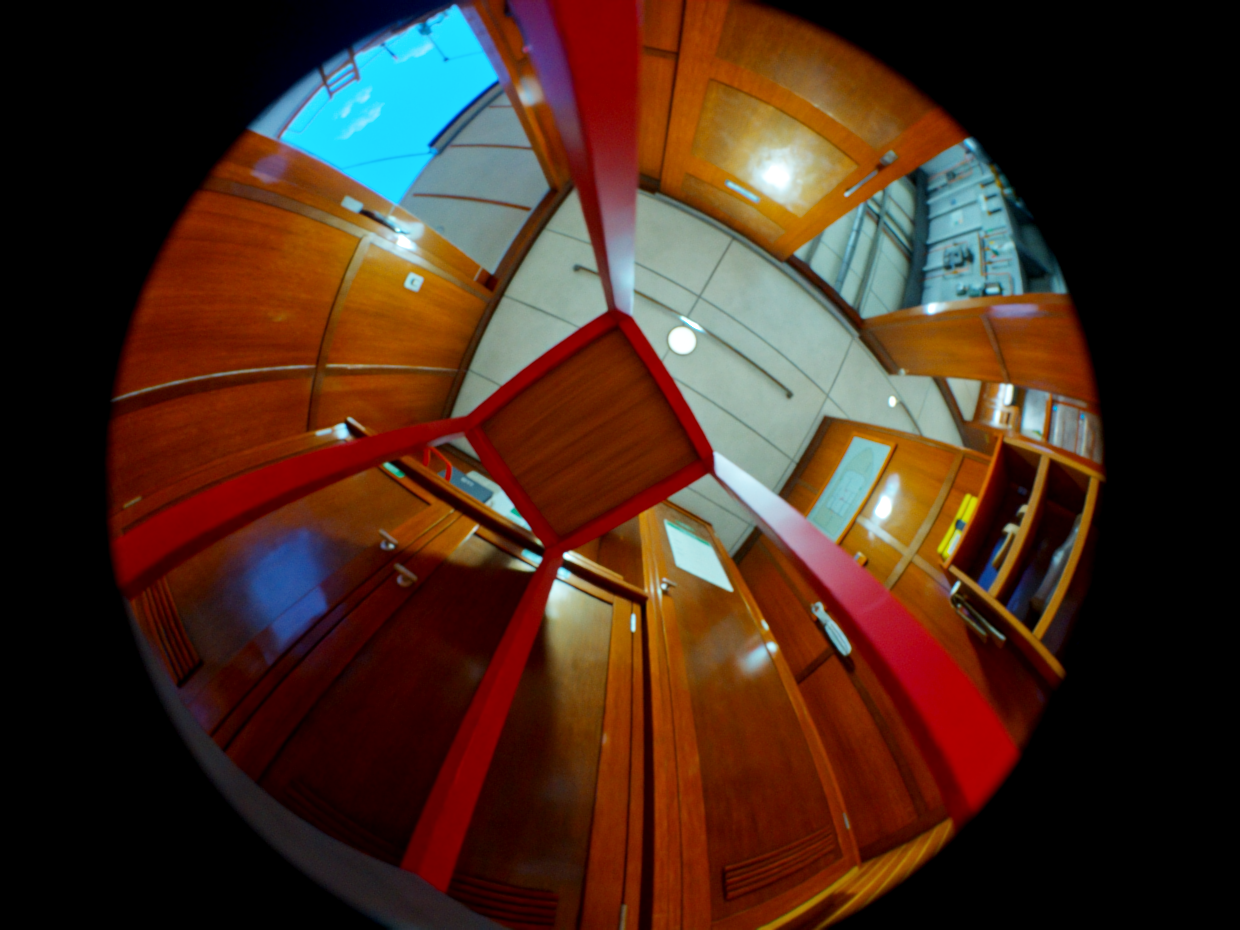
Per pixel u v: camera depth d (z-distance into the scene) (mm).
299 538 280
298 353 482
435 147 965
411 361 1105
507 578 526
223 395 245
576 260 1412
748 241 1197
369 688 200
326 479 204
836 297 1184
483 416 519
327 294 473
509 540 627
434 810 94
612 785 228
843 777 336
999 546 247
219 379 212
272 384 426
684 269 1382
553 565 528
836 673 699
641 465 556
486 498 1357
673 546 1090
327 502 379
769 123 330
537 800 180
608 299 359
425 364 1224
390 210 495
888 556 750
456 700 261
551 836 136
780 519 242
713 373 1565
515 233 1283
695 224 1267
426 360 1214
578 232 1347
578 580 628
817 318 1363
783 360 1488
